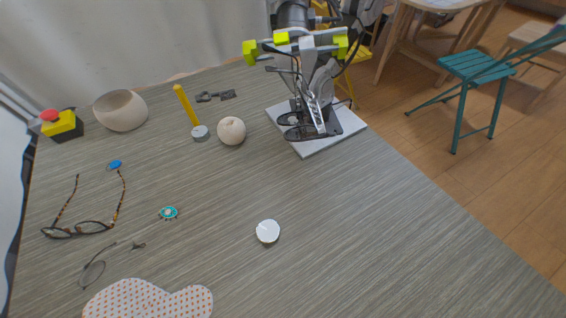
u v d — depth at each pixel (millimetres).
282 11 322
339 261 417
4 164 530
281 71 287
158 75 775
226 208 488
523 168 1398
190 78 805
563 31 884
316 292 387
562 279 1021
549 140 1535
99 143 617
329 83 513
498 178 1358
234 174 543
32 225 474
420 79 2012
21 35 542
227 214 479
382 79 2026
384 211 475
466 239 436
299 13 317
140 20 652
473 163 1431
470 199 1277
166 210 482
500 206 1246
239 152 586
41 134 641
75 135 624
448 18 2545
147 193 516
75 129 613
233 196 506
